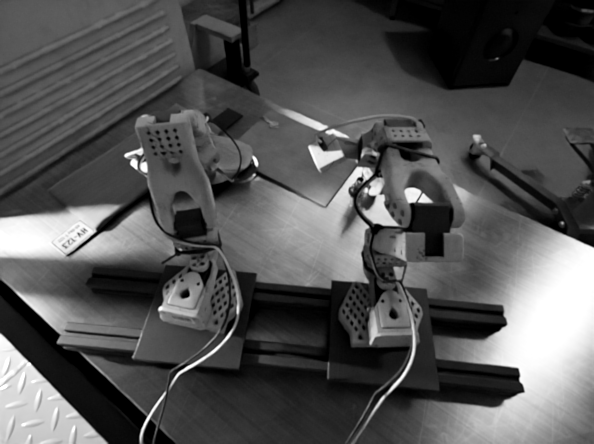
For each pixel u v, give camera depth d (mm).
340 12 2785
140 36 761
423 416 464
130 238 614
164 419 458
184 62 887
